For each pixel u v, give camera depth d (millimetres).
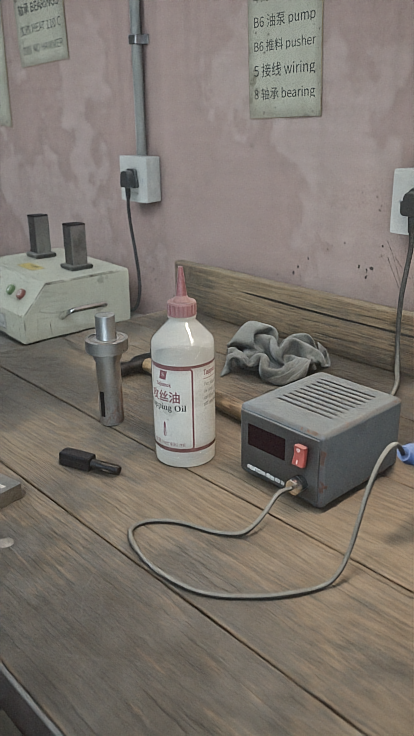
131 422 863
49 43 1517
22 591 567
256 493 703
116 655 500
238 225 1234
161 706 457
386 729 439
